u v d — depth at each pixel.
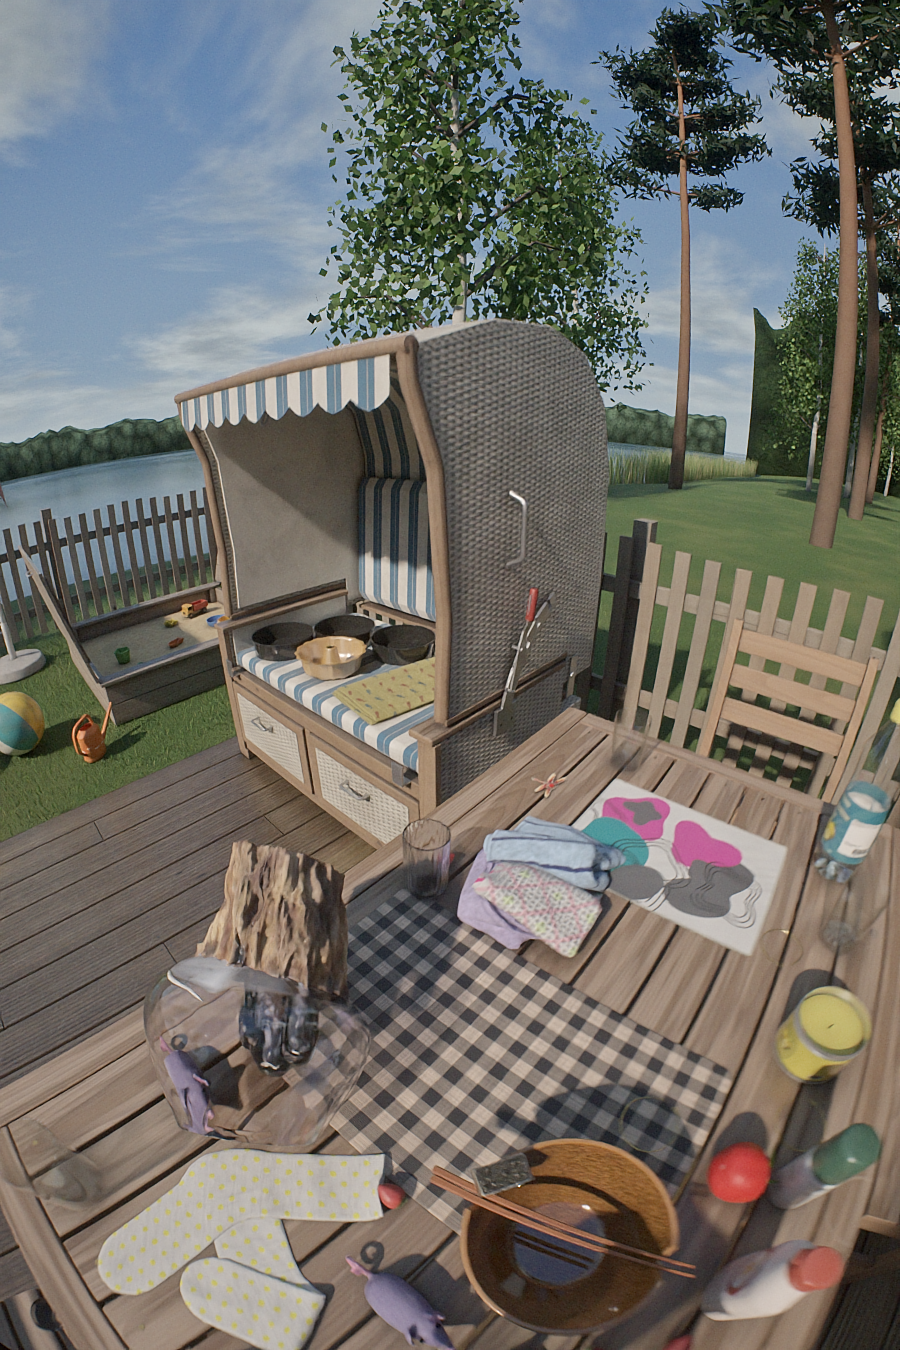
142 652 2.977
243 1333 0.210
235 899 0.450
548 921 0.618
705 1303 0.225
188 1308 0.221
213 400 1.408
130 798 1.949
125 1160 0.341
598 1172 0.335
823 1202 0.290
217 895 1.548
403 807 1.488
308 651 1.930
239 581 1.991
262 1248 0.290
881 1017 0.468
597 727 1.138
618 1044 0.504
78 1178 0.307
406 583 2.219
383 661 1.954
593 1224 0.315
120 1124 0.380
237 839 1.793
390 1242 0.312
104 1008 1.113
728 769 0.987
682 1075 0.459
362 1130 0.416
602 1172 0.334
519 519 1.306
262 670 1.927
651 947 0.629
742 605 1.836
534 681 1.593
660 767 1.001
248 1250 0.286
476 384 1.045
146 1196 0.313
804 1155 0.299
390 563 2.252
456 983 0.590
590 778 0.974
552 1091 0.458
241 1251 0.284
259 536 1.996
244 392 1.281
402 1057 0.497
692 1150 0.378
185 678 2.687
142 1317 0.200
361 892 0.727
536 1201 0.339
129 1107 0.396
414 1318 0.230
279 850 0.498
